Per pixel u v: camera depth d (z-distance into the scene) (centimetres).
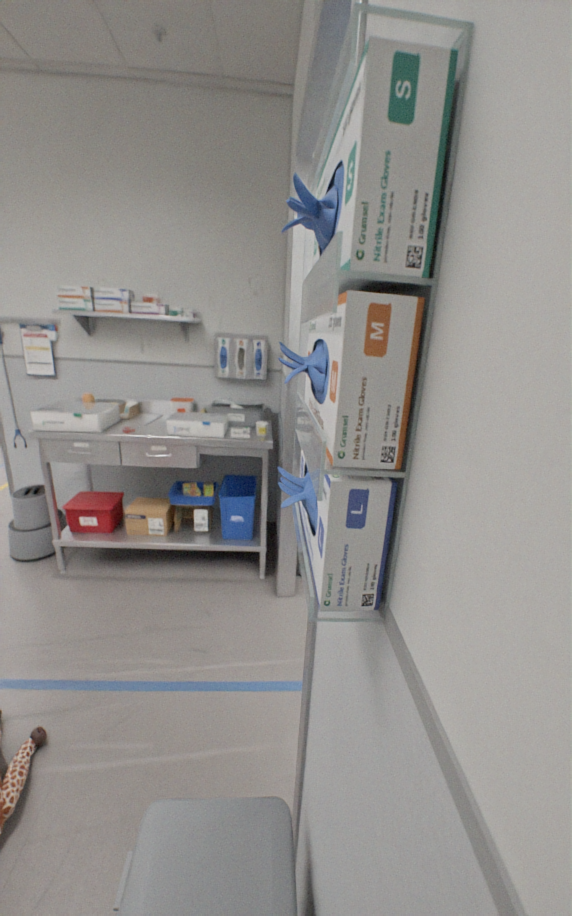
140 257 235.7
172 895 61.9
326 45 97.2
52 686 161.1
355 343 27.1
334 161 32.3
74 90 206.9
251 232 235.8
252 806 75.6
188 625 201.9
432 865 23.8
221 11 159.4
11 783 116.7
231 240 236.4
